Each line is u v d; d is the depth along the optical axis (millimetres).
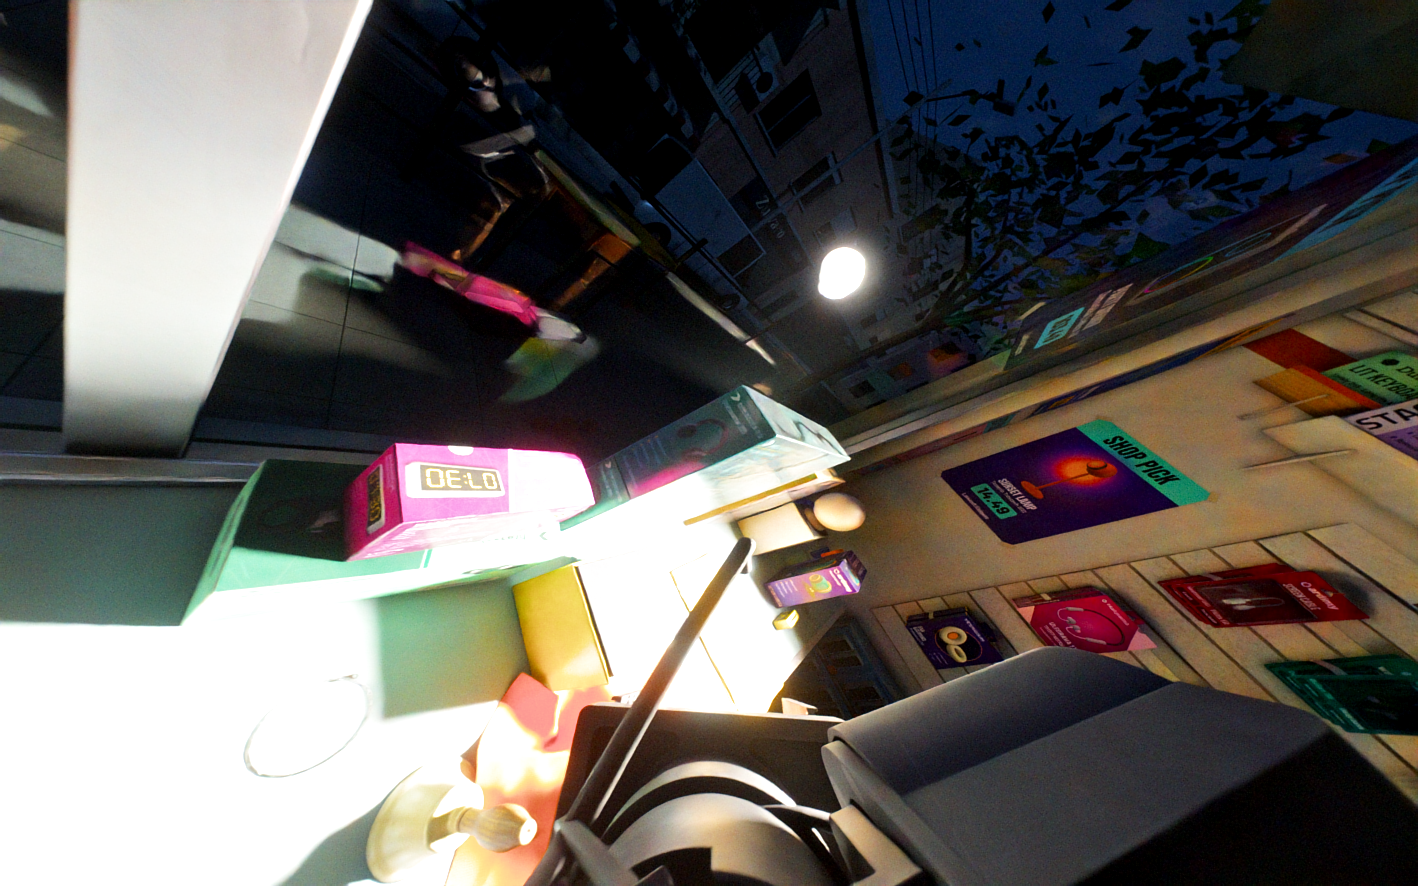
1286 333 1145
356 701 323
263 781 266
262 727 281
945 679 1394
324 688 315
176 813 237
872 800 56
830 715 1465
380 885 273
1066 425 1384
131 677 256
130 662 259
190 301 220
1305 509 1052
